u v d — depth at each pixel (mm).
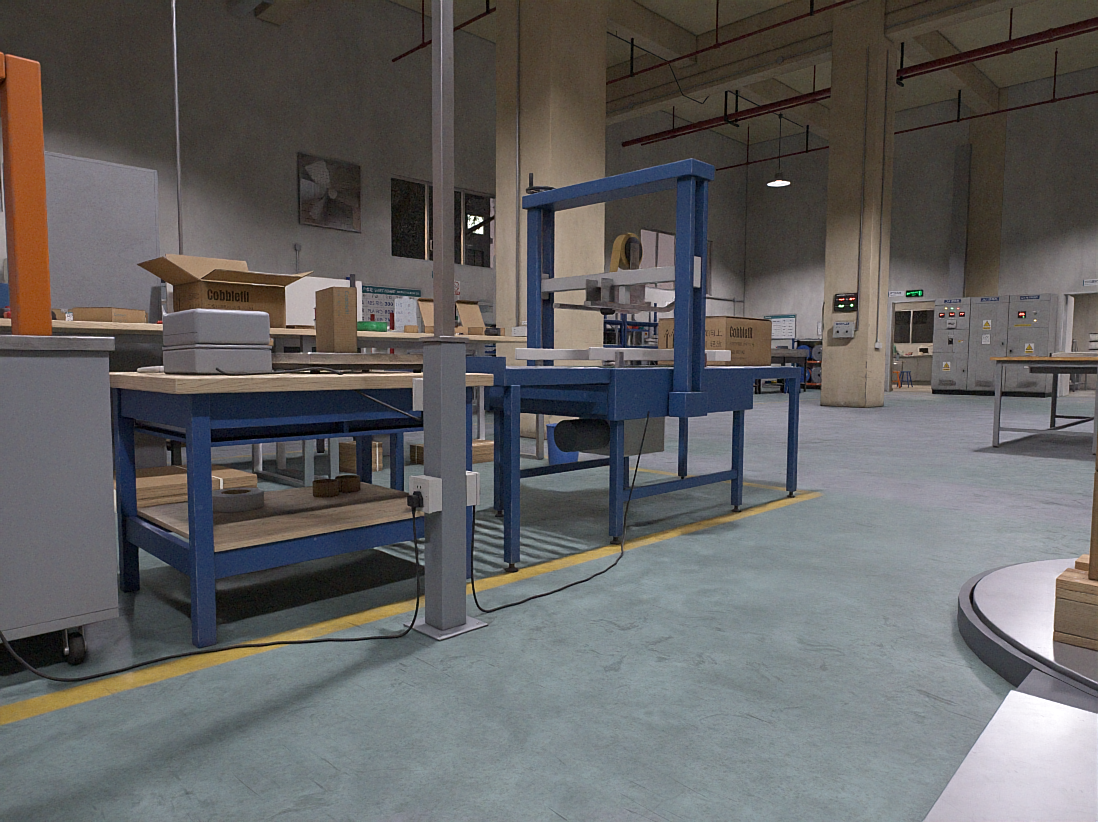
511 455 2419
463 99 13240
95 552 1680
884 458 5409
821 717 1466
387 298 12344
